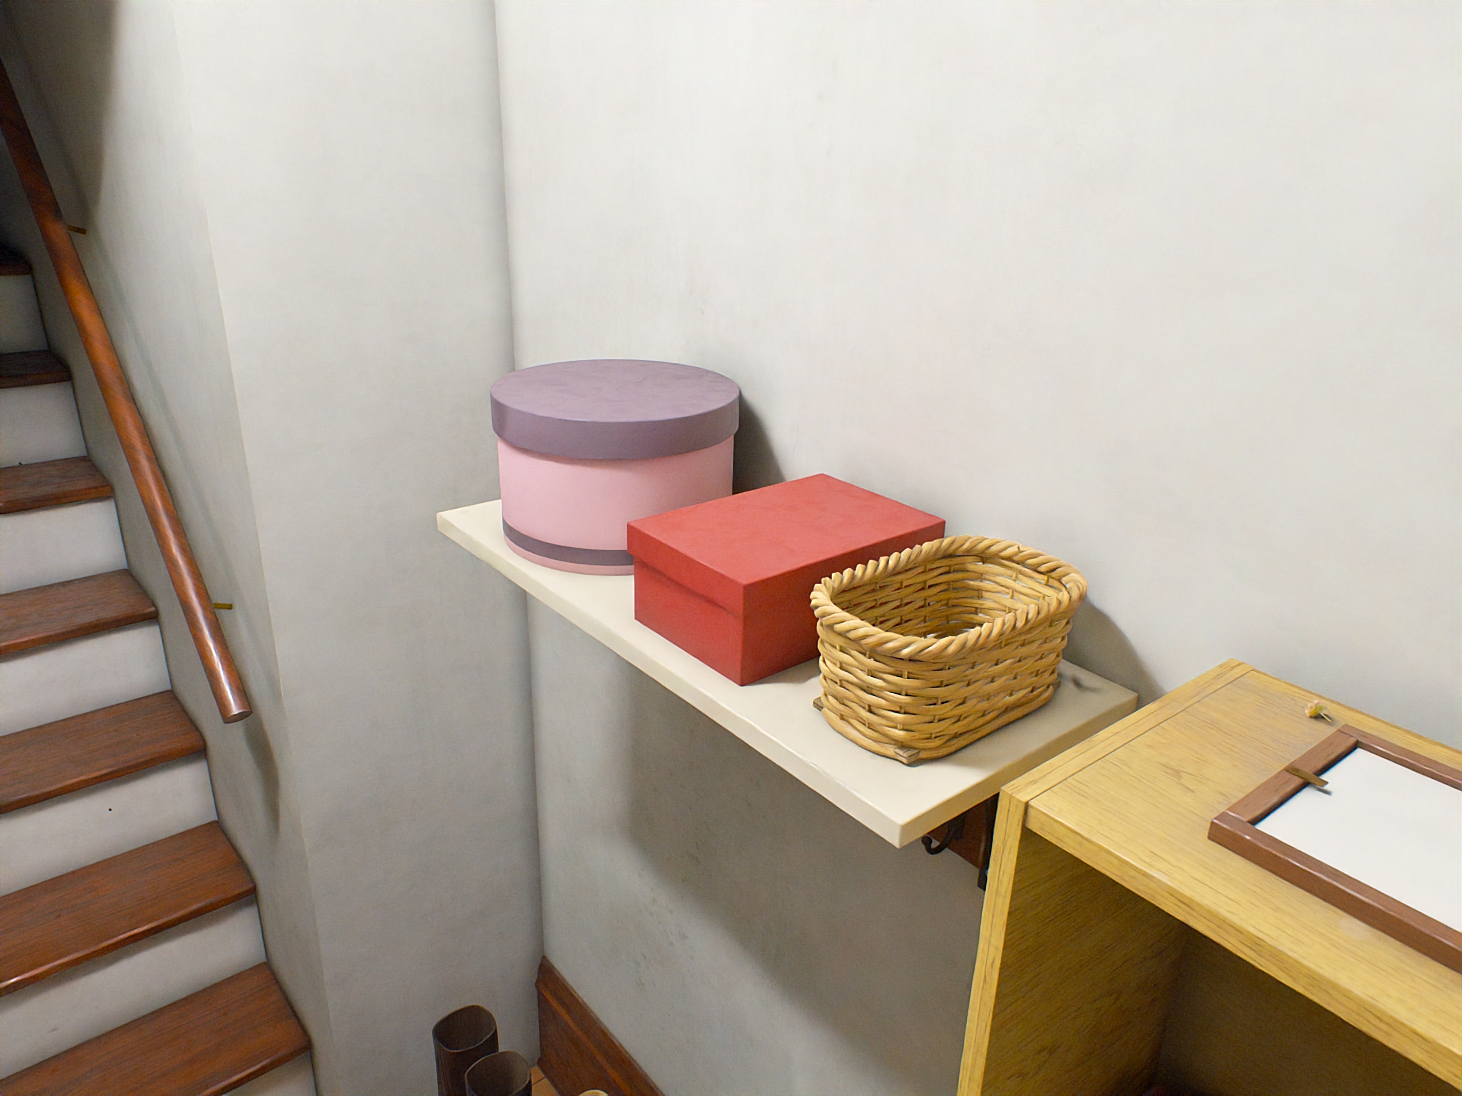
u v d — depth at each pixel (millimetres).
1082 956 764
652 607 991
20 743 2151
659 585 973
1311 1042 828
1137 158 816
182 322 1553
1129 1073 907
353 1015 1869
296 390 1468
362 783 1731
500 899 2000
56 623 2186
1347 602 769
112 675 2276
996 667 815
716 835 1513
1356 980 515
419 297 1535
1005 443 969
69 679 2225
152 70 1369
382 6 1385
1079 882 721
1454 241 672
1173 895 573
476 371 1628
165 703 2300
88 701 2262
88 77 1648
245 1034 2012
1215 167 773
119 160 1620
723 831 1496
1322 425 755
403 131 1450
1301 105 721
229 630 1781
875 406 1085
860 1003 1335
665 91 1232
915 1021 1258
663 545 944
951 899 1162
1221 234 780
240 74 1309
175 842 2196
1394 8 670
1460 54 650
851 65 1011
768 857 1422
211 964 2111
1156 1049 932
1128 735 707
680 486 1100
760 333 1197
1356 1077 807
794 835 1364
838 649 814
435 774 1816
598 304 1442
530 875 2029
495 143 1535
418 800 1811
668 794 1593
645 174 1296
